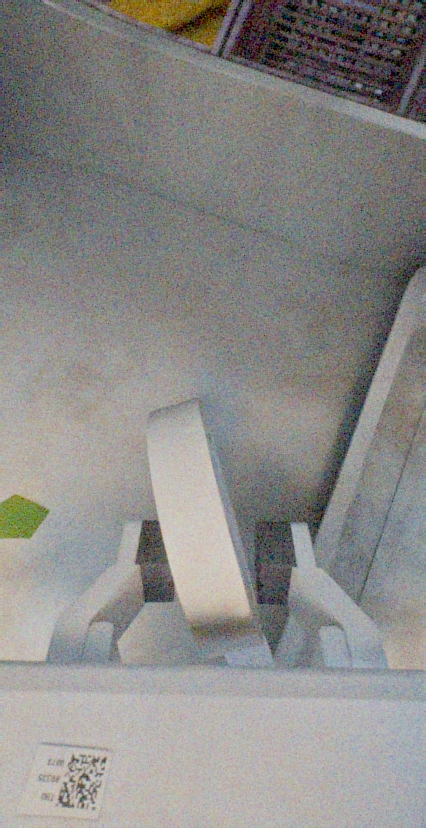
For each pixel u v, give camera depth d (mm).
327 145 202
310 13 1050
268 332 273
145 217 286
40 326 275
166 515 118
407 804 79
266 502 257
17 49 220
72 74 220
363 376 268
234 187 253
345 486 223
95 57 205
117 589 120
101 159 274
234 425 264
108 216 287
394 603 245
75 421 266
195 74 193
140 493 258
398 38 1036
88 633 110
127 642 246
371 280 278
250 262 281
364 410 229
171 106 215
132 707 90
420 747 85
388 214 228
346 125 189
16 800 80
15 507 255
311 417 264
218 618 120
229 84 192
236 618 120
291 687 93
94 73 214
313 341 272
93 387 269
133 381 269
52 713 90
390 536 250
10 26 211
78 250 283
